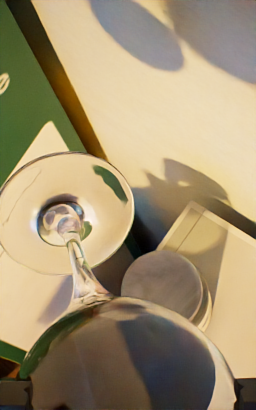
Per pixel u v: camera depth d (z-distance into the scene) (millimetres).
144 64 557
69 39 616
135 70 581
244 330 699
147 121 677
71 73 697
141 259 631
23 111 640
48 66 726
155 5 458
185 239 735
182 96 565
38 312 931
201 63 490
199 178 733
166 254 629
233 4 397
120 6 492
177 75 534
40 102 658
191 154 680
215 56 467
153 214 1042
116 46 561
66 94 775
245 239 726
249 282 712
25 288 851
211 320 707
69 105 807
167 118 634
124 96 656
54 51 671
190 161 702
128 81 614
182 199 855
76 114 822
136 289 624
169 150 714
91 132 851
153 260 630
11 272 793
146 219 1110
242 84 478
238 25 413
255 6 384
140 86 606
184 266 624
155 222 1085
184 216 742
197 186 764
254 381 230
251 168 609
